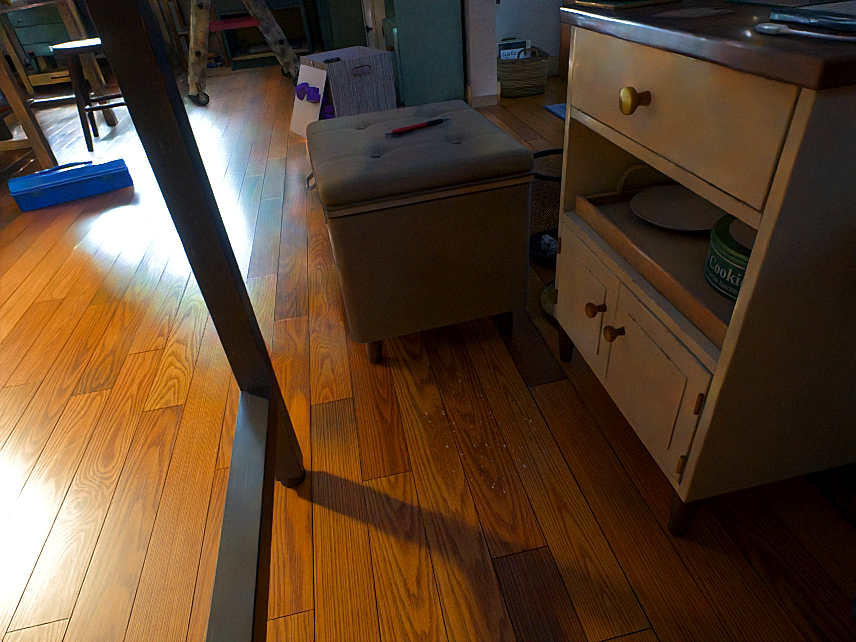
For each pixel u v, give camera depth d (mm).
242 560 526
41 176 2008
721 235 629
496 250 990
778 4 554
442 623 673
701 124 509
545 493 815
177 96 541
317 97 2339
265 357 734
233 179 2102
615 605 673
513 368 1054
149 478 904
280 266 1481
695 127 518
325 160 941
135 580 755
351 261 927
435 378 1050
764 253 462
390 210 893
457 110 1136
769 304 497
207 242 605
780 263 471
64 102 2902
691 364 597
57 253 1674
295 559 761
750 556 710
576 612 670
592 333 844
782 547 716
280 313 1287
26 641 698
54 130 3034
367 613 691
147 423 1014
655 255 724
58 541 818
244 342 690
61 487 904
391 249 934
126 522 836
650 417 708
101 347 1233
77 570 775
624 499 795
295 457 827
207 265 621
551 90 2831
